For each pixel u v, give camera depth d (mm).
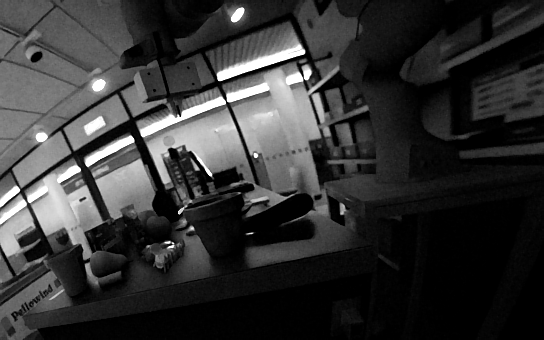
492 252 311
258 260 320
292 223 391
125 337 499
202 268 386
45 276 2409
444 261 540
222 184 1373
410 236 755
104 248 698
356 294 247
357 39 209
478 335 210
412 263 781
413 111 203
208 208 340
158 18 268
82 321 510
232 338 389
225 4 962
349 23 683
